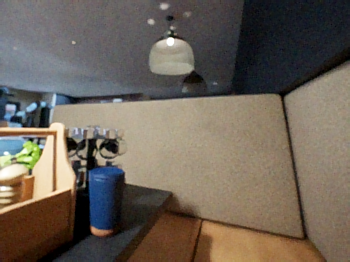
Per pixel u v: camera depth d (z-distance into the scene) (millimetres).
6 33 3081
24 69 6543
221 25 2730
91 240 324
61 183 359
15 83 8974
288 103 837
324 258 616
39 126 11307
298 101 719
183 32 2990
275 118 872
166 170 1068
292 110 789
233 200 870
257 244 716
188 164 1016
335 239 514
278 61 1218
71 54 4036
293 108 776
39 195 385
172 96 9388
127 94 11136
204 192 942
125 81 6420
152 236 790
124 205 483
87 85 9034
